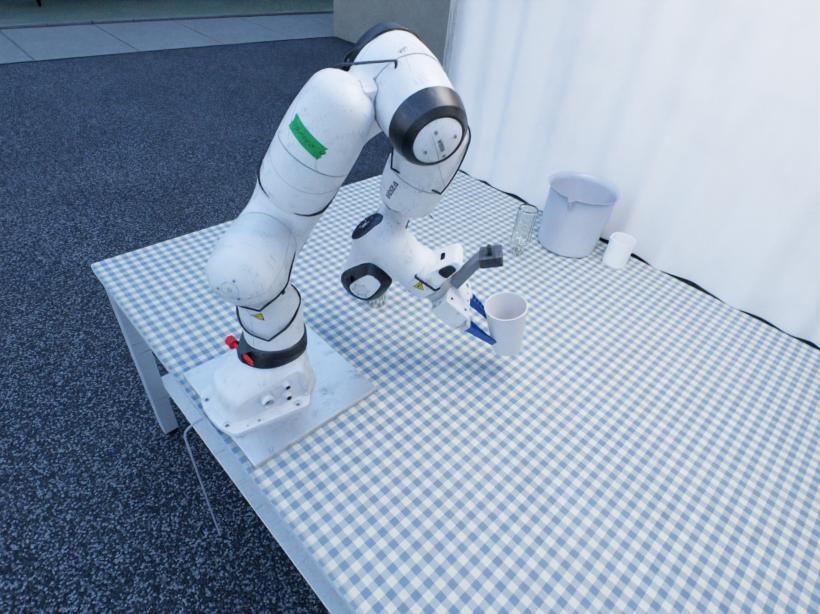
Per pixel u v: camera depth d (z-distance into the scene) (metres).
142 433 1.673
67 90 4.157
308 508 0.806
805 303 1.260
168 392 1.536
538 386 1.072
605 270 1.470
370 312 1.207
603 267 1.482
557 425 0.994
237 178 3.205
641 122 1.386
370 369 1.060
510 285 1.358
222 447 1.402
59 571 1.317
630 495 0.885
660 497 0.888
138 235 2.586
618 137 1.442
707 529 0.848
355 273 0.908
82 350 1.932
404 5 5.710
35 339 1.951
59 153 3.230
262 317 0.800
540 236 1.540
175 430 1.685
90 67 4.703
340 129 0.599
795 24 1.062
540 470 0.907
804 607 0.760
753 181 1.252
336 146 0.613
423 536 0.789
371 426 0.945
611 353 1.181
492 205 1.725
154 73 4.747
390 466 0.882
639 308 1.337
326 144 0.608
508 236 1.567
